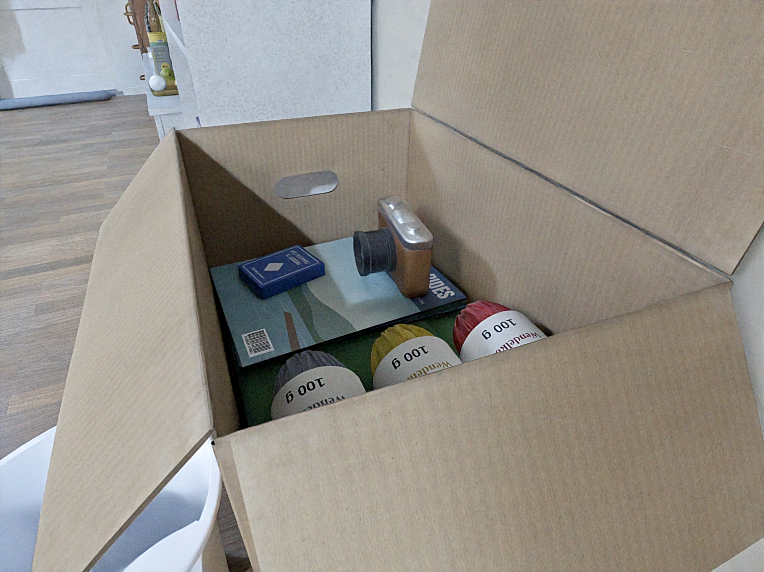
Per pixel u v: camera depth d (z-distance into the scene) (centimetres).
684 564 25.3
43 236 168.5
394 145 66.7
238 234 64.7
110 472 22.4
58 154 245.3
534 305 47.9
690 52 29.8
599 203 37.1
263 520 18.6
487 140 49.5
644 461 24.9
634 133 33.8
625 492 24.4
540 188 43.2
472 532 21.4
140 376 25.5
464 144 53.7
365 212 70.9
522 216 46.6
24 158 240.0
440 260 65.9
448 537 21.0
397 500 20.4
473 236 56.1
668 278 32.6
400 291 57.7
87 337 36.6
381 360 41.3
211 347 27.7
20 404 102.6
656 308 26.3
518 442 22.6
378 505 20.1
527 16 42.9
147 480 19.6
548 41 40.8
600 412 24.3
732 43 27.4
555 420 23.4
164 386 22.8
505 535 22.0
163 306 28.1
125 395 25.7
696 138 29.8
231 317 53.6
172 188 40.1
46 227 174.5
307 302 56.1
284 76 74.9
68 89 365.9
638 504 24.5
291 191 86.0
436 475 21.1
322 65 76.5
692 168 30.2
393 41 73.9
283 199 64.6
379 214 61.8
